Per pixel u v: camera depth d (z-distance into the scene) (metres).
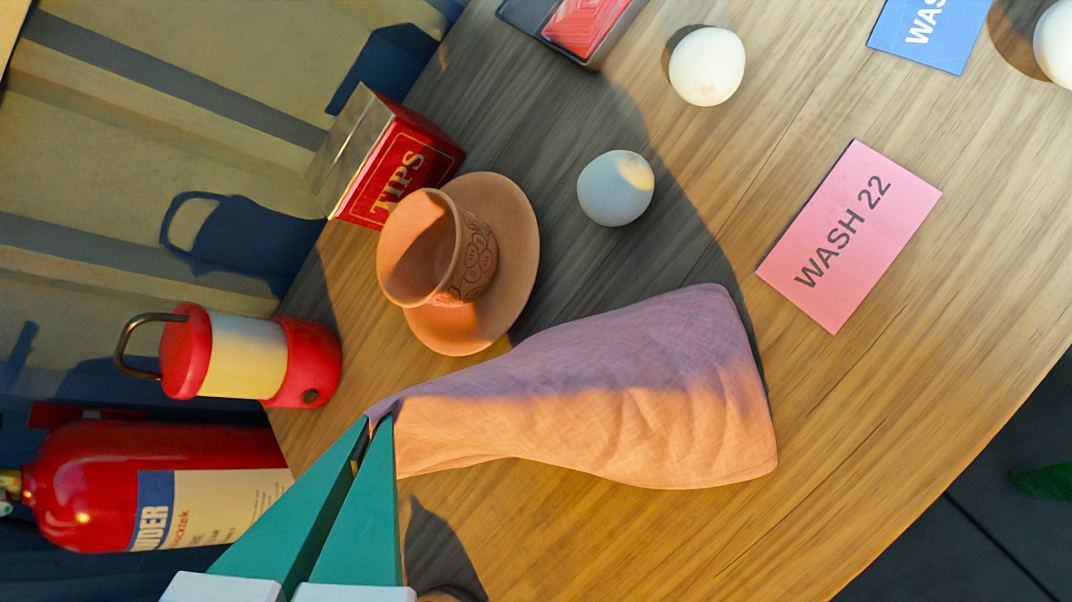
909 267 0.284
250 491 0.600
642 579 0.336
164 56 0.440
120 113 0.431
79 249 0.475
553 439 0.241
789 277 0.321
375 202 0.472
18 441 0.552
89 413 0.560
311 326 0.542
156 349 0.612
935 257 0.277
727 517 0.315
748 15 0.369
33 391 0.514
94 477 0.467
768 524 0.300
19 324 0.484
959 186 0.274
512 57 0.495
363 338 0.537
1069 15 0.217
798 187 0.329
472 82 0.519
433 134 0.472
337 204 0.450
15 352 0.496
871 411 0.282
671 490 0.338
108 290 0.515
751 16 0.367
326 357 0.532
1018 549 0.732
